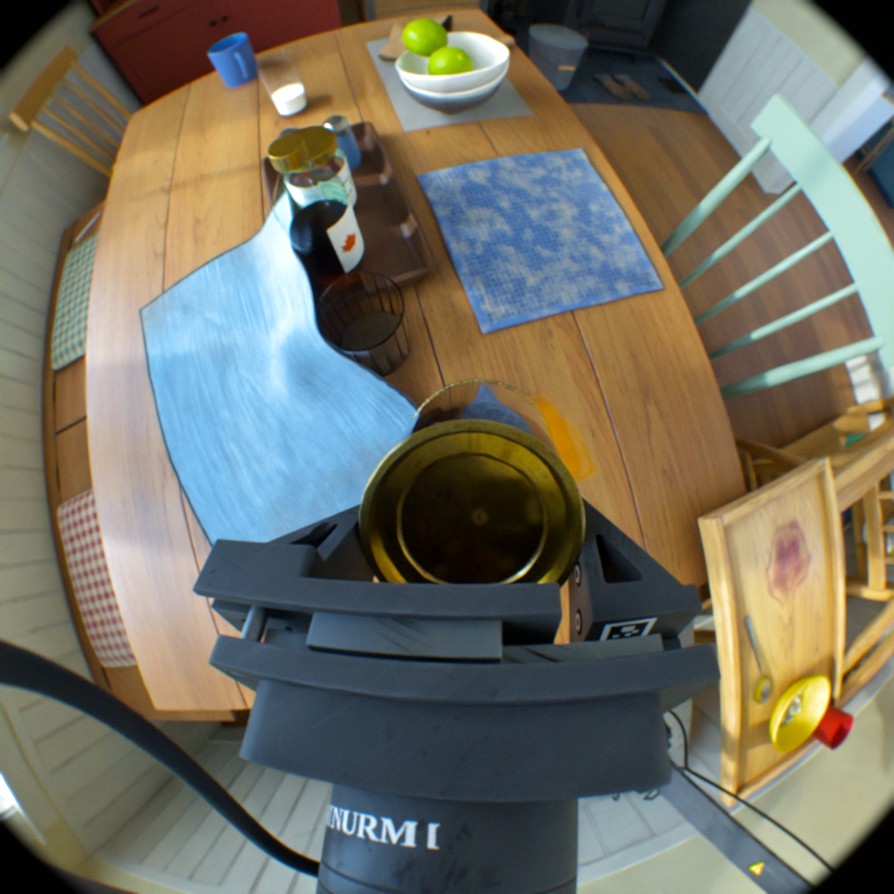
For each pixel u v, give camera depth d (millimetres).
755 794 329
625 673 57
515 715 58
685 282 677
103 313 434
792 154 327
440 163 450
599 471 402
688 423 408
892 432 368
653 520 396
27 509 614
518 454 109
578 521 105
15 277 606
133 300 434
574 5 1000
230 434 409
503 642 80
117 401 417
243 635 75
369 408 398
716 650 819
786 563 352
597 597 93
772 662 338
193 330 424
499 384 200
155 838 438
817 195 329
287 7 942
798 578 350
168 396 413
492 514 115
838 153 980
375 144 430
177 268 438
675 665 55
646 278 424
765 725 326
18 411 631
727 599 336
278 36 1091
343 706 62
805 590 348
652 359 417
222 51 393
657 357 417
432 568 121
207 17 820
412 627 73
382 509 117
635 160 1297
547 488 110
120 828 431
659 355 417
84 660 640
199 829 509
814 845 165
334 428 408
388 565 118
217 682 376
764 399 1172
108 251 448
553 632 75
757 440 1155
